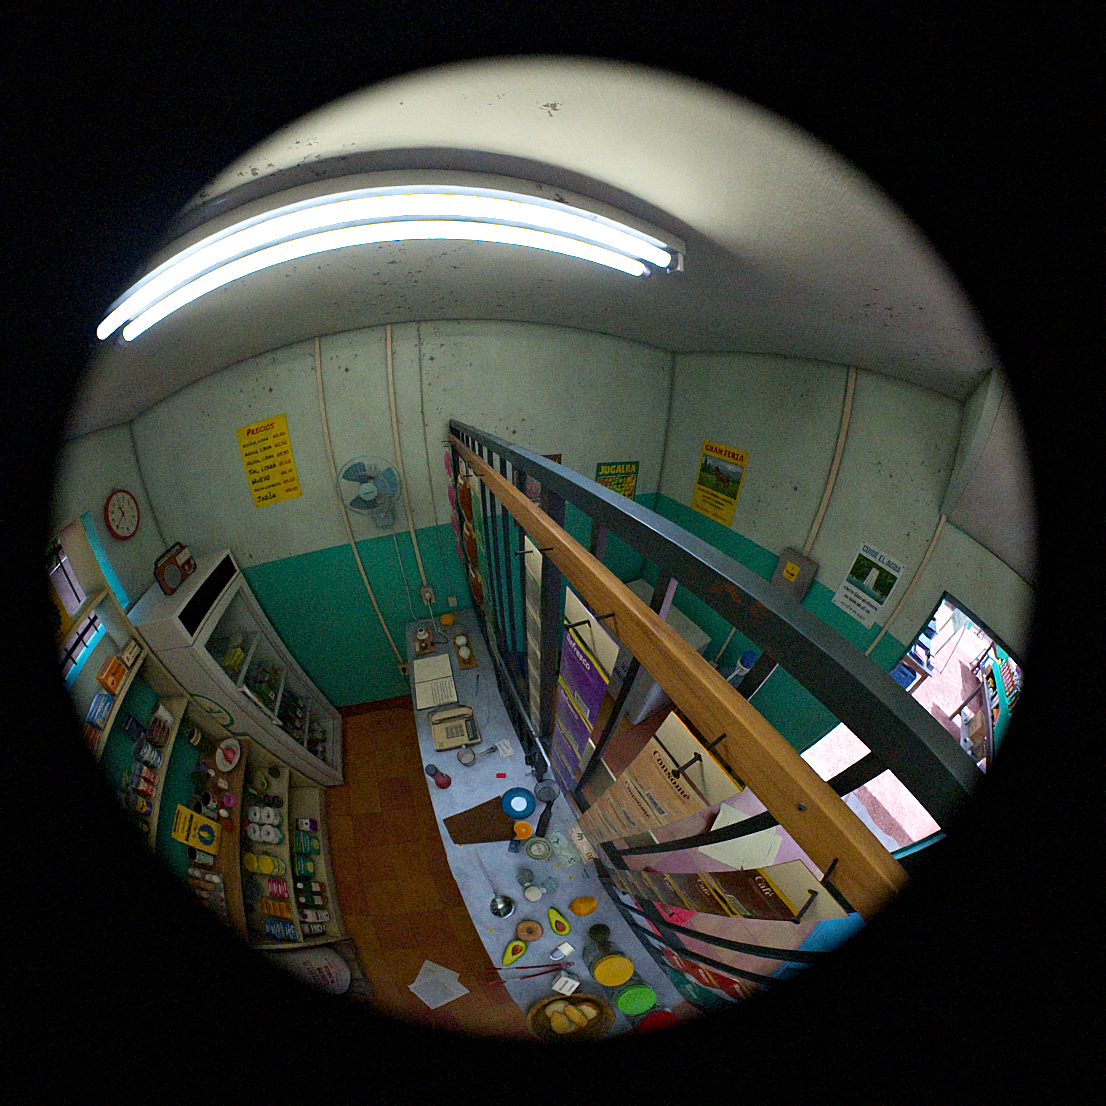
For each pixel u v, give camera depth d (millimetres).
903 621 562
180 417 534
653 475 1939
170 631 443
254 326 424
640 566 2361
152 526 577
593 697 234
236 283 195
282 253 163
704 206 196
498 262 506
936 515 396
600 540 278
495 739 1060
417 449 1243
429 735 1043
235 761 607
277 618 1245
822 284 253
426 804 1320
